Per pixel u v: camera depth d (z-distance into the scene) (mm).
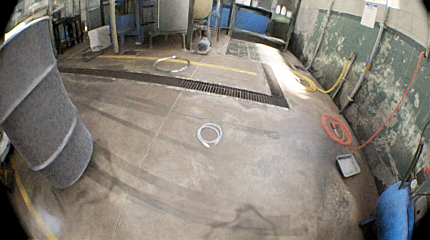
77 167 424
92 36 1574
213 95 1111
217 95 1119
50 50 240
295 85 1493
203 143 752
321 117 1101
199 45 1720
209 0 2126
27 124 149
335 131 974
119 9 1379
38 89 196
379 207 274
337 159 718
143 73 1254
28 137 153
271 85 1419
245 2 2330
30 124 164
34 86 169
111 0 1078
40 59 180
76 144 435
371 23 662
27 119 148
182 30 1780
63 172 335
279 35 3383
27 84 134
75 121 446
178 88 1122
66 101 392
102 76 1146
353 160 731
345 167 704
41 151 219
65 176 346
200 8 2128
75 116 461
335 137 921
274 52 2566
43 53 191
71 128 407
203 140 769
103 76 1155
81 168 452
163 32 1727
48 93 256
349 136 953
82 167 460
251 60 1889
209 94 1114
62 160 332
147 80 1184
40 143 215
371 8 581
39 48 159
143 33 2042
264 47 2738
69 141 386
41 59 186
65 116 372
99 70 1253
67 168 359
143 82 1130
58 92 325
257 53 2249
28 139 153
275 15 2390
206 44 1726
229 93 1167
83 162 472
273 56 2313
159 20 1619
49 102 264
